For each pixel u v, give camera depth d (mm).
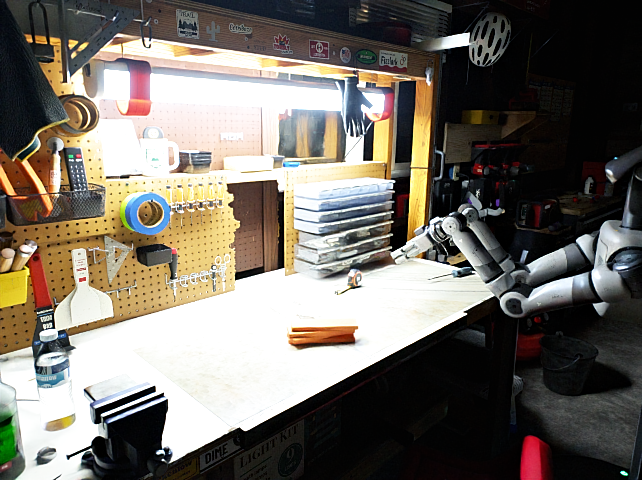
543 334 3071
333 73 1936
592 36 4336
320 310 1611
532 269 1743
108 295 1455
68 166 1283
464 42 1822
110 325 1472
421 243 1587
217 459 1021
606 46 4782
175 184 1546
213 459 1013
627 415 2608
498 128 3295
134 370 1208
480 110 3019
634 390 2858
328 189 1820
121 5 1129
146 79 1272
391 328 1478
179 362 1249
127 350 1313
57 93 1260
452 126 2872
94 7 1070
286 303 1669
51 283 1336
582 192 4338
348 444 1862
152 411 830
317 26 1610
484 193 2976
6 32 923
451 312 1614
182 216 1584
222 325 1480
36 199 1183
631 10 4630
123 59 1250
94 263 1409
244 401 1078
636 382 2948
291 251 1963
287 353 1306
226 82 1453
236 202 1871
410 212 2268
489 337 2105
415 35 2473
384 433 1917
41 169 1264
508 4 2754
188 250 1622
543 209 3215
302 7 1927
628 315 1395
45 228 1296
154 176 1513
